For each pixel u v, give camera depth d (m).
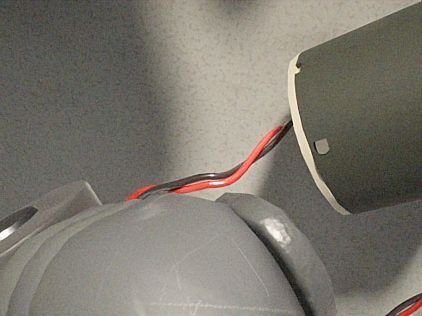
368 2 0.096
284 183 0.116
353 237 0.119
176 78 0.109
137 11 0.104
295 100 0.080
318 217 0.118
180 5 0.102
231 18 0.102
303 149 0.079
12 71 0.115
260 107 0.109
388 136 0.072
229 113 0.111
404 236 0.116
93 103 0.115
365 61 0.074
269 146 0.094
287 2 0.098
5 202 0.132
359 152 0.074
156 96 0.112
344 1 0.097
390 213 0.114
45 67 0.113
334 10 0.098
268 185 0.117
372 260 0.121
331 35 0.100
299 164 0.113
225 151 0.115
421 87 0.068
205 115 0.112
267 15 0.100
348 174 0.077
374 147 0.073
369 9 0.096
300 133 0.078
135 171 0.121
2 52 0.114
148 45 0.107
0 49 0.113
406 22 0.073
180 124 0.114
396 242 0.117
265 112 0.109
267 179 0.116
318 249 0.122
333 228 0.119
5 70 0.116
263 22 0.101
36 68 0.114
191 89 0.110
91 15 0.106
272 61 0.104
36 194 0.129
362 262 0.121
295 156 0.112
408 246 0.117
